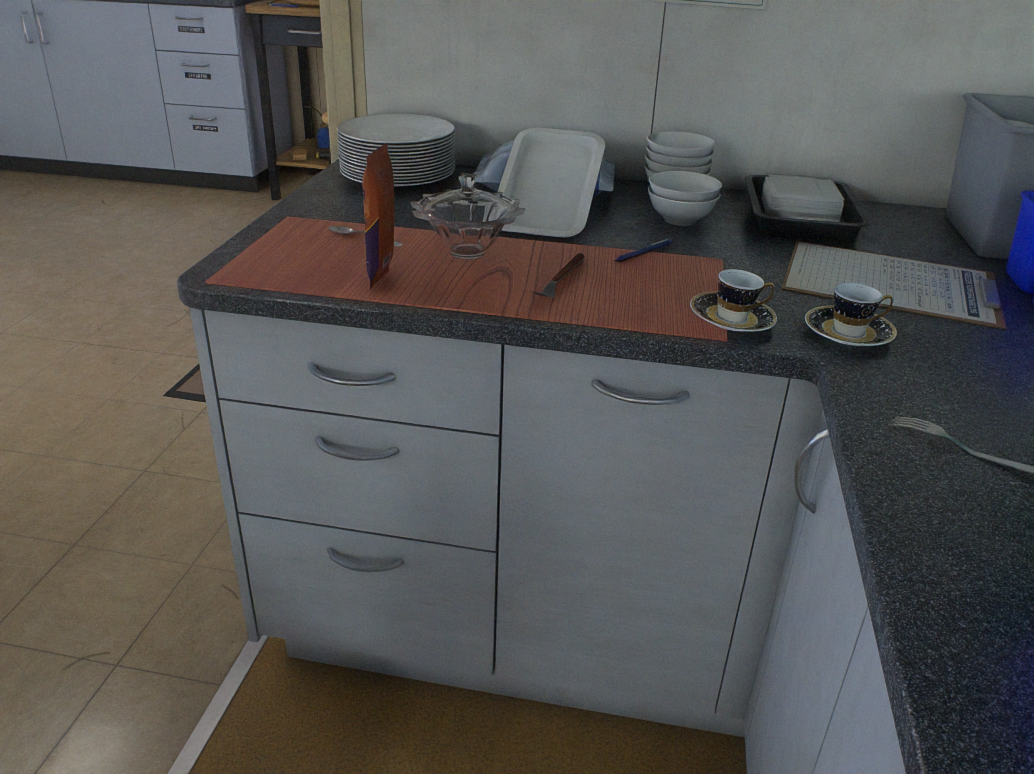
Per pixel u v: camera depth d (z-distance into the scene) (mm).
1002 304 1287
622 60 1668
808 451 1096
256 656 1723
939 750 606
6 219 3829
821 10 1561
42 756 1512
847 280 1338
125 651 1725
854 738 833
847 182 1702
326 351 1278
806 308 1251
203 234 3738
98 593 1861
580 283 1296
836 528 1011
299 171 4581
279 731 1575
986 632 706
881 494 866
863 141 1658
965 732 620
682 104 1688
